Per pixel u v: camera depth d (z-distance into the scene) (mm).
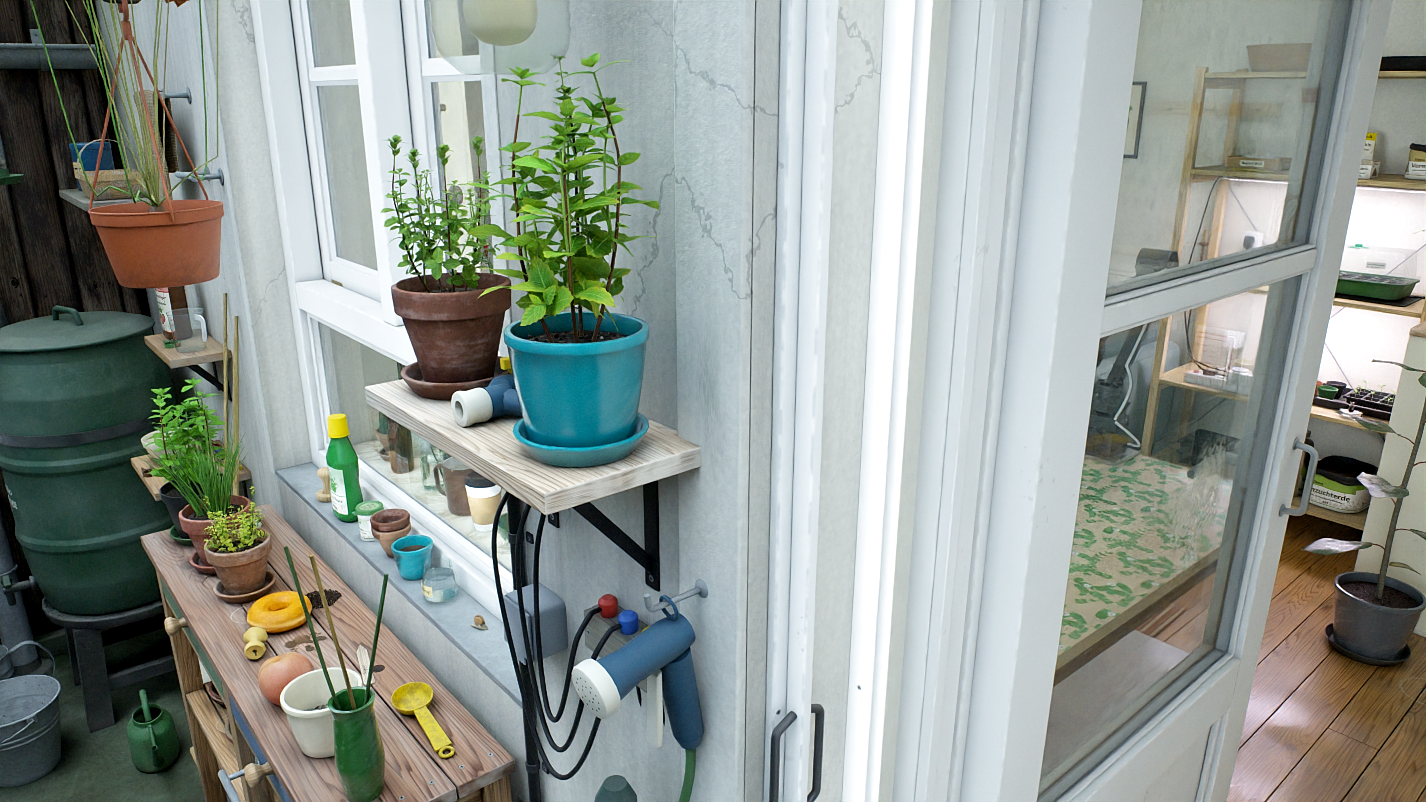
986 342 930
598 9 829
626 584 993
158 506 2507
